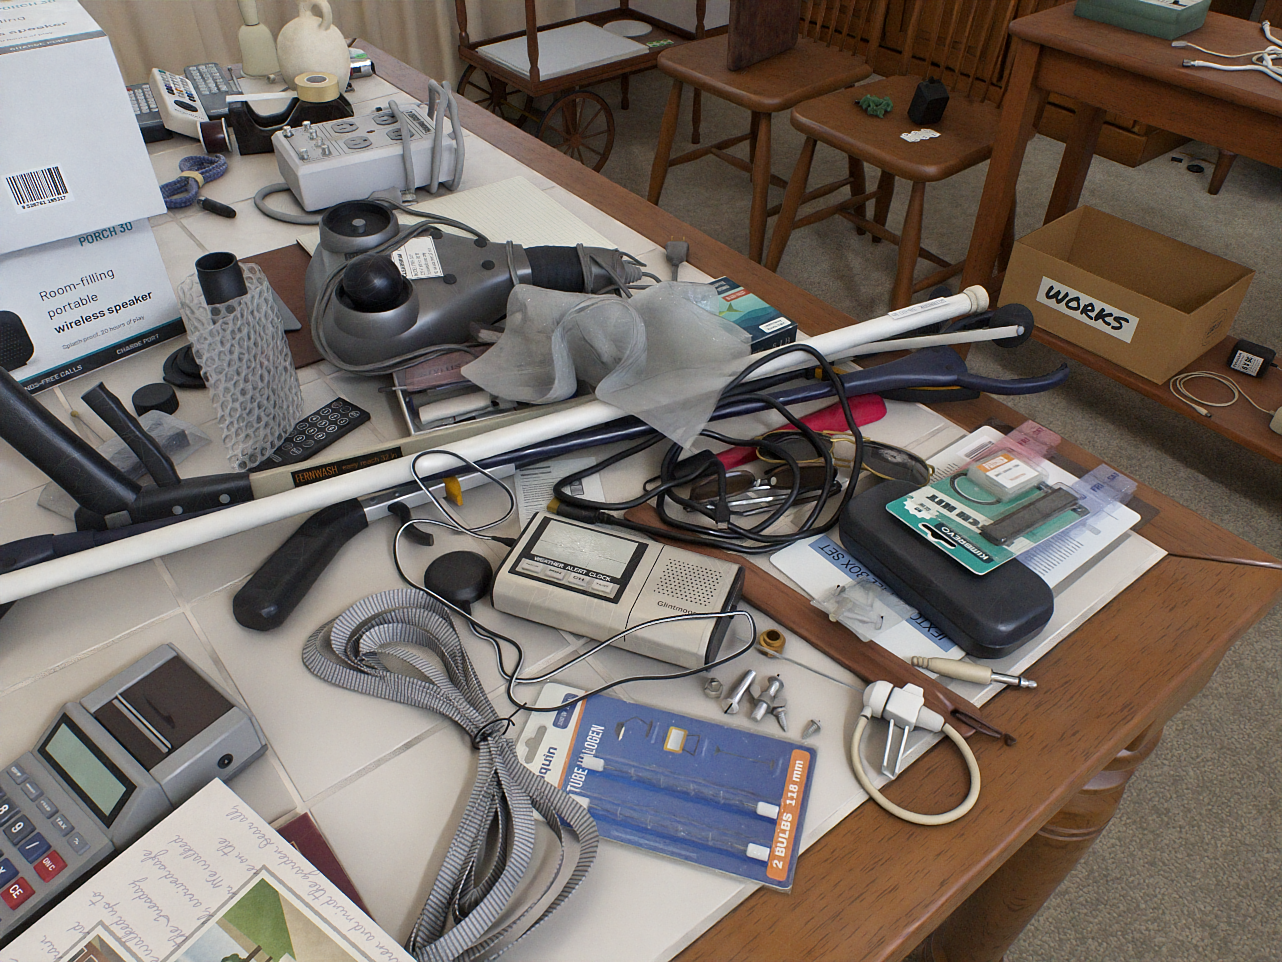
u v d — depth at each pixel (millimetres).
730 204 2849
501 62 2820
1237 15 2942
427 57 3033
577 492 786
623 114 3349
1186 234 2707
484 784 577
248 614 666
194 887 508
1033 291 1973
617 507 755
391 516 768
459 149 1160
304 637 678
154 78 1357
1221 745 1498
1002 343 880
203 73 1432
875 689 618
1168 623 687
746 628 684
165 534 687
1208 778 1455
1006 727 623
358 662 643
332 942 487
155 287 916
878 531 700
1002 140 1862
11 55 721
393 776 598
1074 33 1691
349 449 829
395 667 659
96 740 565
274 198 1180
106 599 704
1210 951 1267
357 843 565
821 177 2982
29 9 798
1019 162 1889
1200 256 1935
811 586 710
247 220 1137
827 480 751
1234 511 1883
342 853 561
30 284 838
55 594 708
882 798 580
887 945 522
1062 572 720
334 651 669
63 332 877
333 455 781
